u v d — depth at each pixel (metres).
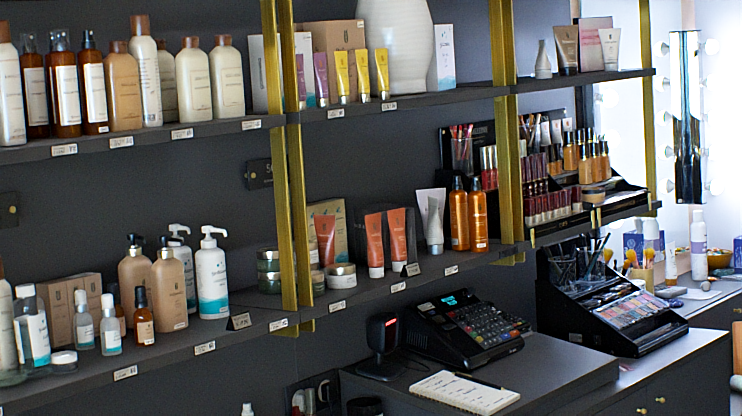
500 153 3.004
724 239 4.492
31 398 1.933
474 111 3.351
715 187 4.345
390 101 2.610
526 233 3.055
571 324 3.444
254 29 2.694
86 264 2.361
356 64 2.689
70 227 2.330
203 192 2.591
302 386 2.832
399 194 3.106
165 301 2.301
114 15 2.396
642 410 3.116
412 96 2.740
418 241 3.152
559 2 3.678
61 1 2.299
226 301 2.408
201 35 2.574
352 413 2.783
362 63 2.607
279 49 2.501
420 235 3.178
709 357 3.462
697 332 3.573
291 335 2.436
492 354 3.021
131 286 2.352
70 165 2.326
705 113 4.471
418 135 3.160
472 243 2.942
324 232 2.736
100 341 2.268
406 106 2.653
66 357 2.040
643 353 3.354
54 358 2.041
